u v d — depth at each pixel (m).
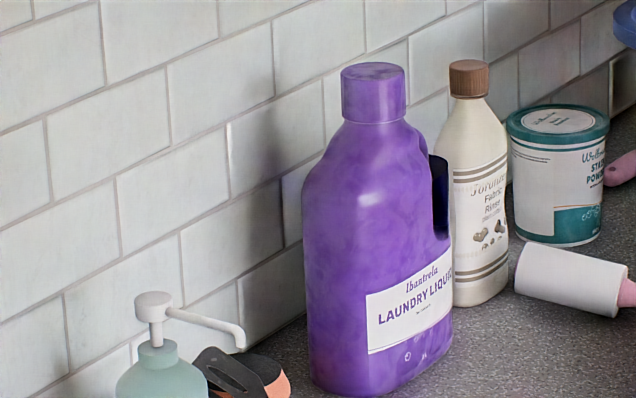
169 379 1.457
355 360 1.653
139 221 1.601
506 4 2.064
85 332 1.568
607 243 1.979
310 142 1.795
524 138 1.936
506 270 1.878
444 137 1.795
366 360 1.654
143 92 1.575
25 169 1.473
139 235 1.605
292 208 1.789
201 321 1.426
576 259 1.796
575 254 1.805
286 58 1.736
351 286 1.627
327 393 1.689
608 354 1.735
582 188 1.950
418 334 1.692
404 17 1.893
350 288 1.628
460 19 1.985
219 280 1.712
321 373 1.678
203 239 1.682
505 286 1.889
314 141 1.800
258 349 1.781
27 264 1.494
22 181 1.473
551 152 1.930
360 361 1.654
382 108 1.620
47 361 1.535
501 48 2.071
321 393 1.690
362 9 1.827
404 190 1.629
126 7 1.537
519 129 1.946
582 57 2.241
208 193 1.676
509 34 2.081
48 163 1.496
